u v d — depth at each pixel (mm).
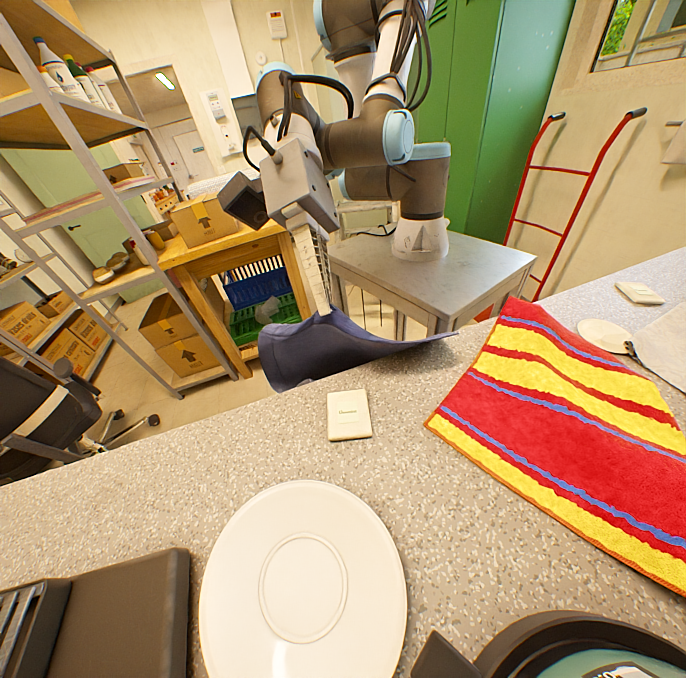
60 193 1929
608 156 882
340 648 122
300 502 185
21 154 1645
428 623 130
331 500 182
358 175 427
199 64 1803
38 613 118
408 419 238
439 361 284
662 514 119
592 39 801
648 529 122
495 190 1281
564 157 1045
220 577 152
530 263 431
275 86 235
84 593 140
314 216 249
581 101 885
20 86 570
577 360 212
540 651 104
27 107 522
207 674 124
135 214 2363
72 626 126
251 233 949
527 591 131
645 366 225
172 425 1375
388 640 117
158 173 5385
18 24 600
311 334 270
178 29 1611
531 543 149
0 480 1008
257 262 1934
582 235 1110
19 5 540
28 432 724
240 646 126
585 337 263
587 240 1096
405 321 941
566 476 166
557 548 143
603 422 163
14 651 115
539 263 1407
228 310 1994
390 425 237
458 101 1070
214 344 1333
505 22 754
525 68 881
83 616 130
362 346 299
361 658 116
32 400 732
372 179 421
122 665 112
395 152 271
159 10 1503
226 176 1429
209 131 2169
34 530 201
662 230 808
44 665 109
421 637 126
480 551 152
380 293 475
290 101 220
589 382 195
